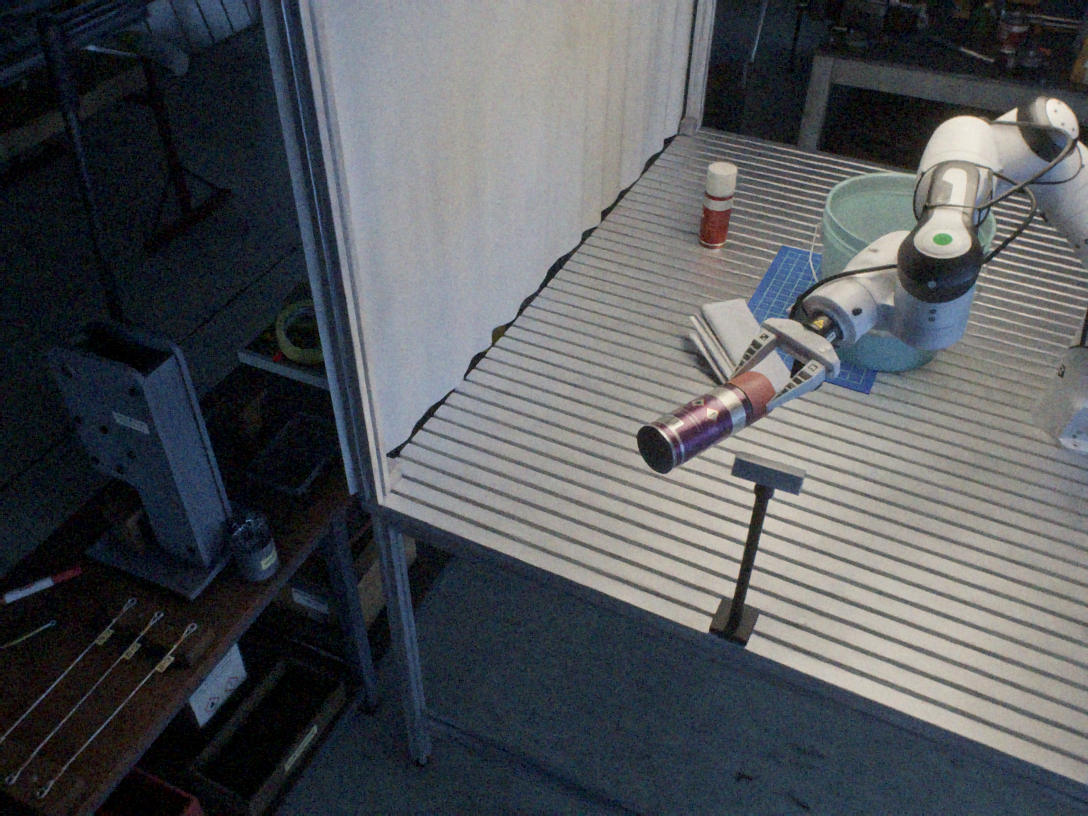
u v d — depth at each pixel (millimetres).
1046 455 1733
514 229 1918
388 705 2383
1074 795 1285
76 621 1678
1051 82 3099
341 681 2194
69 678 1593
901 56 3264
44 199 4268
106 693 1571
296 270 3836
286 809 2096
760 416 1263
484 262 1841
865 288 1289
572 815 2173
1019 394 1861
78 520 1853
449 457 1749
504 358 1949
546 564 1551
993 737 1320
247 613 1693
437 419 1812
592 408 1834
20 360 3414
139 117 4887
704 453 1741
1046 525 1608
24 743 1506
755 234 2300
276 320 1737
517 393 1867
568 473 1704
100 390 1516
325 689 2251
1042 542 1580
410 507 1645
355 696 2253
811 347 1275
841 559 1563
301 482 1921
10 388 3299
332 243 1307
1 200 4263
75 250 3953
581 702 2387
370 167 1409
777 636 1446
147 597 1716
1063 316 2048
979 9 3355
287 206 4213
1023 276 2170
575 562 1561
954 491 1675
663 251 2246
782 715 2357
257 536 1737
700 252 2242
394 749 2296
